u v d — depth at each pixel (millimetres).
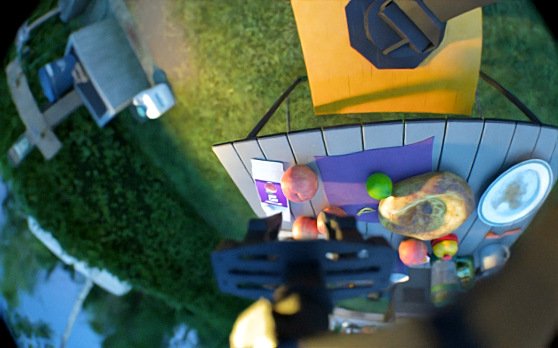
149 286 1817
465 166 284
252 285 3702
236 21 775
